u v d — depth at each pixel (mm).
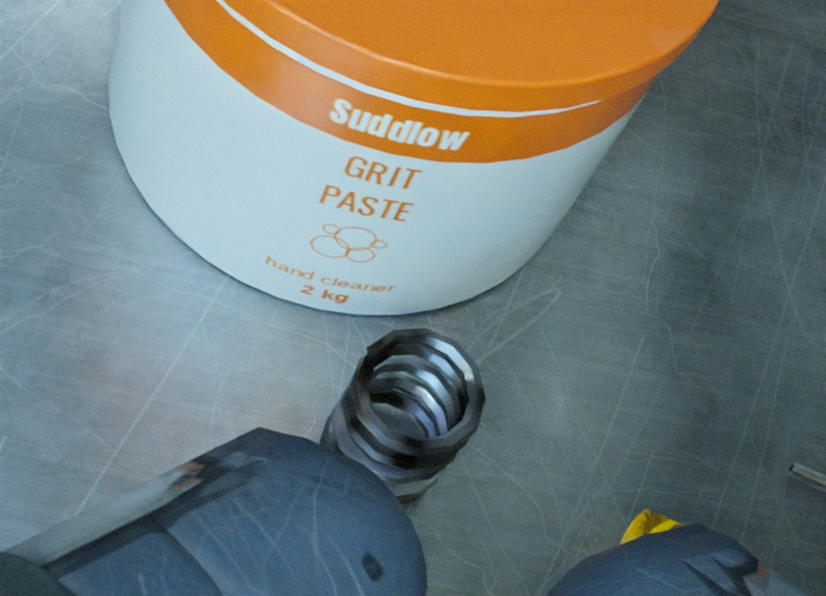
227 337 442
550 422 458
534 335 472
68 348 426
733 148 536
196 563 60
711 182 524
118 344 431
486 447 447
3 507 397
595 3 372
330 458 66
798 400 487
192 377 433
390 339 399
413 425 444
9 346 422
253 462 65
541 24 363
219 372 436
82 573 58
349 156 384
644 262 498
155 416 423
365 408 392
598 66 361
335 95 364
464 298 467
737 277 506
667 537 74
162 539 60
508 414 455
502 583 426
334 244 421
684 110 538
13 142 456
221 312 446
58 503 402
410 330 403
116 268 444
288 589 60
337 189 397
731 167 531
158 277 446
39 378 419
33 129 460
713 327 493
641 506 451
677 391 476
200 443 423
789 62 568
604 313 483
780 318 502
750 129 543
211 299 447
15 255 436
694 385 479
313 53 350
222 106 390
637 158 520
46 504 401
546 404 460
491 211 413
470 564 427
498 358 464
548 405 460
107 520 62
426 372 420
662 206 512
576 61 360
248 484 64
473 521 434
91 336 430
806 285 513
